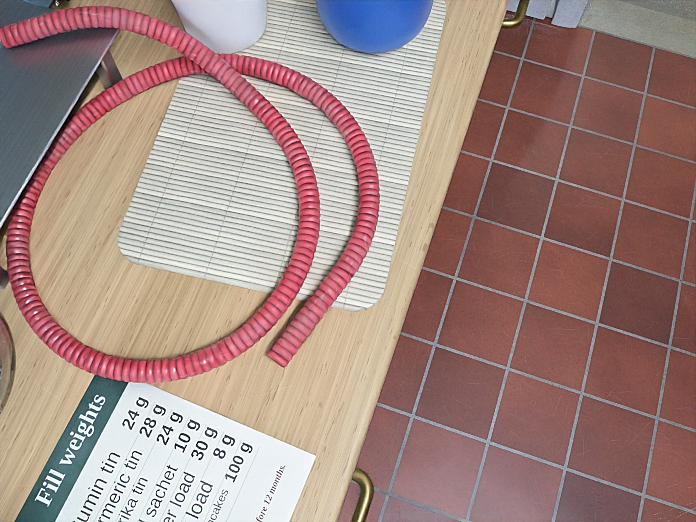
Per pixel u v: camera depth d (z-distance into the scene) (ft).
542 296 4.556
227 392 1.352
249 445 1.308
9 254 1.421
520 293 4.565
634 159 4.972
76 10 1.433
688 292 4.567
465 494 4.064
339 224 1.480
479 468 4.130
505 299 4.548
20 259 1.416
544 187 4.880
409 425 4.231
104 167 1.553
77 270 1.453
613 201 4.837
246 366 1.373
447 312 4.512
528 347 4.419
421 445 4.178
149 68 1.593
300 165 1.484
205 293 1.433
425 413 4.254
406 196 1.524
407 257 1.466
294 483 1.281
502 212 4.801
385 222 1.481
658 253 4.679
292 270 1.387
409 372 4.355
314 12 1.711
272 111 1.536
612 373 4.352
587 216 4.790
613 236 4.729
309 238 1.415
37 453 1.305
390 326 1.406
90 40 1.474
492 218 4.782
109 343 1.391
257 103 1.540
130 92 1.592
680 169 4.941
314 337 1.396
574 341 4.435
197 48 1.520
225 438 1.313
